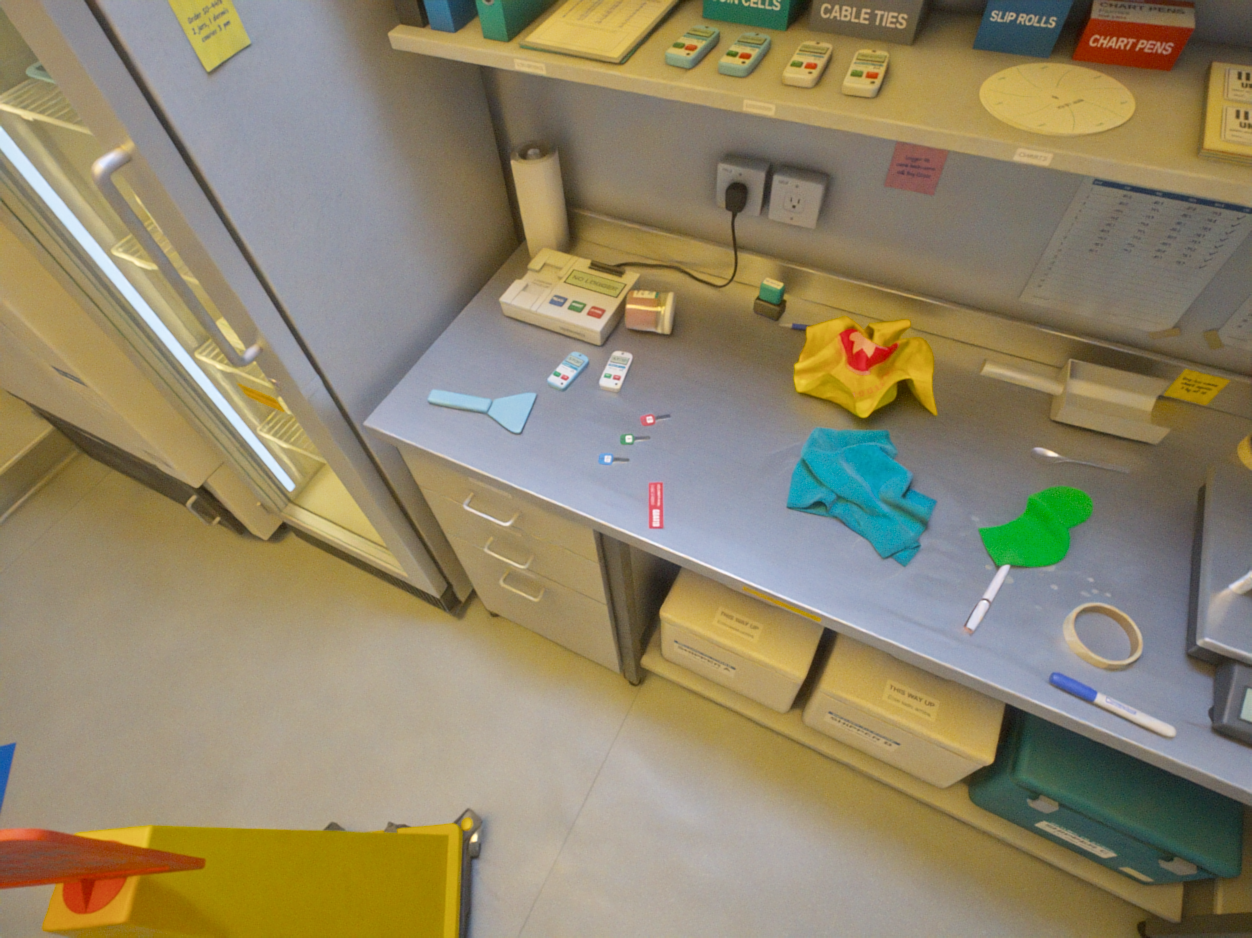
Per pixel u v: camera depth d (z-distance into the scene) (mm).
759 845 1608
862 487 1029
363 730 1833
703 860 1600
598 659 1734
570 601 1483
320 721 1856
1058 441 1091
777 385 1203
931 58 825
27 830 527
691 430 1162
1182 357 1096
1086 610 931
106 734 1883
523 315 1323
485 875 1618
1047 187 1000
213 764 1814
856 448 1076
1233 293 991
